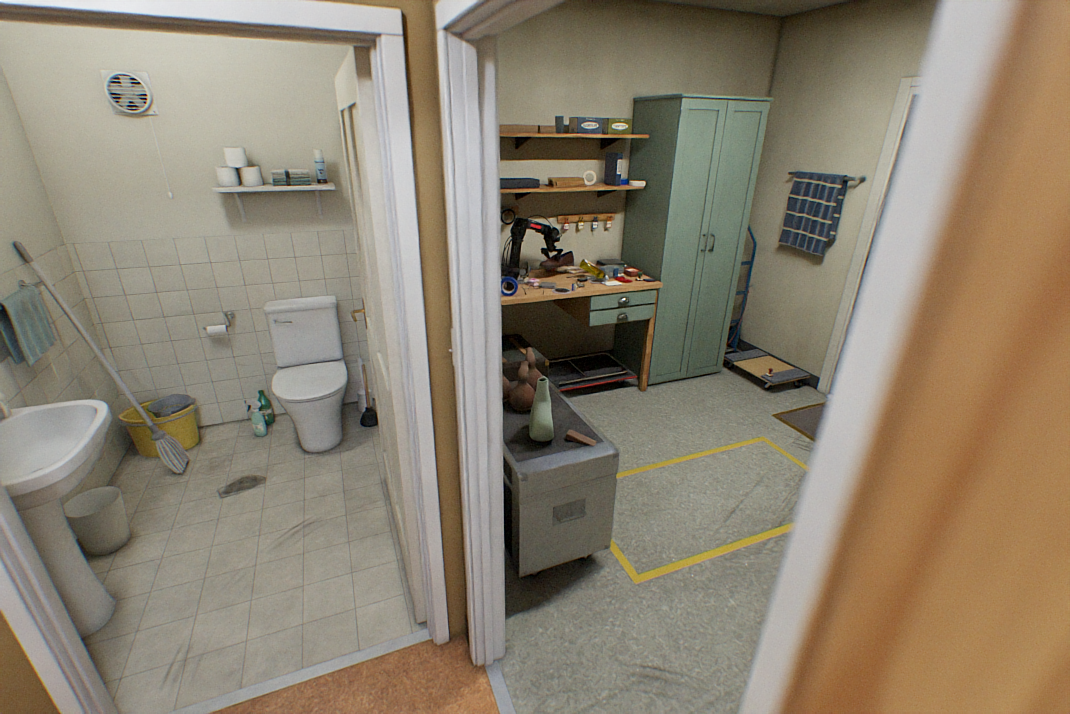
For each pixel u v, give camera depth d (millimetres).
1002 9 221
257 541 2426
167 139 2717
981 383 120
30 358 2114
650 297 3550
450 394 1565
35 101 2473
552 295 3240
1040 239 106
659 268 3602
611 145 3670
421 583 1952
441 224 1357
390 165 1254
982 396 120
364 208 1754
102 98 2559
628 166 3784
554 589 2197
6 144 2332
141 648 1922
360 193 1770
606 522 2216
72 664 1464
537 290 3322
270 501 2687
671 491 2810
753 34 3755
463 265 1268
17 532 1300
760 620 2072
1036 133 105
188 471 2910
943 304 134
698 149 3332
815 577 358
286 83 2817
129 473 2885
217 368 3248
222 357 3234
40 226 2510
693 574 2283
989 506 122
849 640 164
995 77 117
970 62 234
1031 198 107
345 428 3351
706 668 1882
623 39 3414
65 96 2506
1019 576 118
